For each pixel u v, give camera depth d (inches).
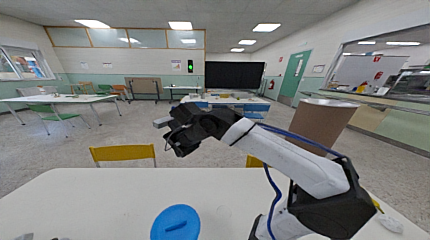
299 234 9.64
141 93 175.59
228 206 20.31
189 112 11.26
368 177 50.95
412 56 213.85
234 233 16.85
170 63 168.58
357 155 65.09
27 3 100.82
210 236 16.51
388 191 44.83
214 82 119.14
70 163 56.63
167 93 188.69
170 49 160.58
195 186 23.86
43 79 152.43
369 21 85.85
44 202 20.55
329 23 113.60
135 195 21.94
